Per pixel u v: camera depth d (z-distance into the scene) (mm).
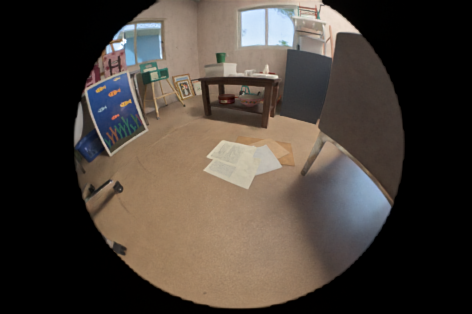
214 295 137
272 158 683
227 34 1570
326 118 358
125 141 809
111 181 358
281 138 887
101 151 694
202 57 2088
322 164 634
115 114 666
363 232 215
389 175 122
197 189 515
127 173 543
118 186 399
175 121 1200
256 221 393
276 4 853
